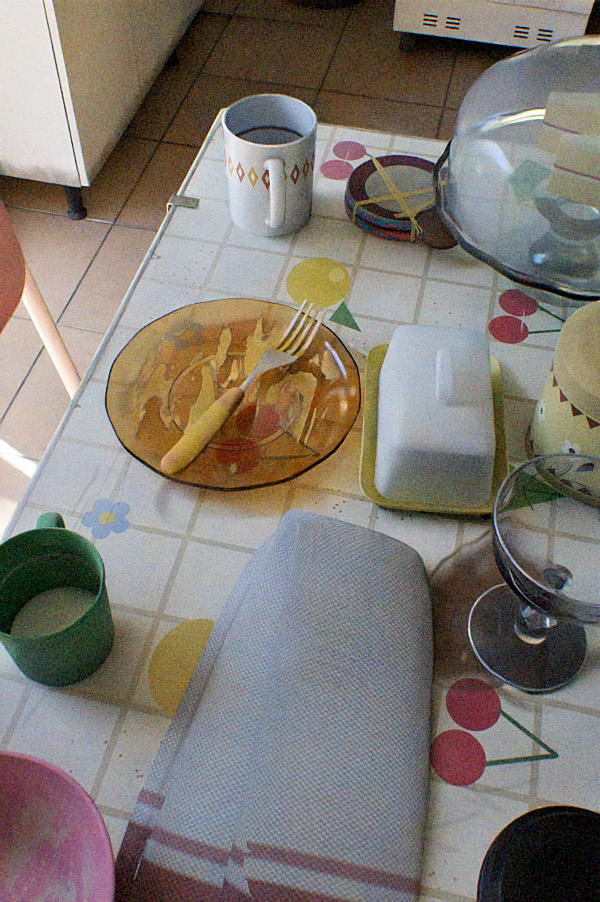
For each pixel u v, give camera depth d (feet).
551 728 1.725
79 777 1.649
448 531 1.999
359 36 8.310
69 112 5.718
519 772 1.672
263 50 8.116
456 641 1.833
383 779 1.617
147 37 6.693
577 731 1.722
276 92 7.689
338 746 1.636
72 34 5.483
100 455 2.110
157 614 1.858
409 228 2.568
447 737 1.710
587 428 1.872
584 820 1.245
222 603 1.876
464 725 1.725
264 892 1.471
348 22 8.465
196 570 1.923
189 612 1.862
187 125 7.352
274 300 2.451
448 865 1.569
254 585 1.825
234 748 1.621
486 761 1.683
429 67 7.993
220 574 1.919
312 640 1.714
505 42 7.721
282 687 1.676
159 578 1.910
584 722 1.733
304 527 1.819
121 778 1.650
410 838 1.570
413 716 1.698
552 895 1.192
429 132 7.361
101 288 6.123
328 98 7.647
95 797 1.628
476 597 1.897
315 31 8.348
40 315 2.978
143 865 1.509
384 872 1.529
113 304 6.028
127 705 1.736
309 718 1.656
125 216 6.605
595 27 8.504
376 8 8.648
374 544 1.852
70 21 5.424
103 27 5.901
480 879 1.220
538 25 7.548
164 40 7.056
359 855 1.532
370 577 1.802
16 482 5.106
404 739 1.672
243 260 2.550
